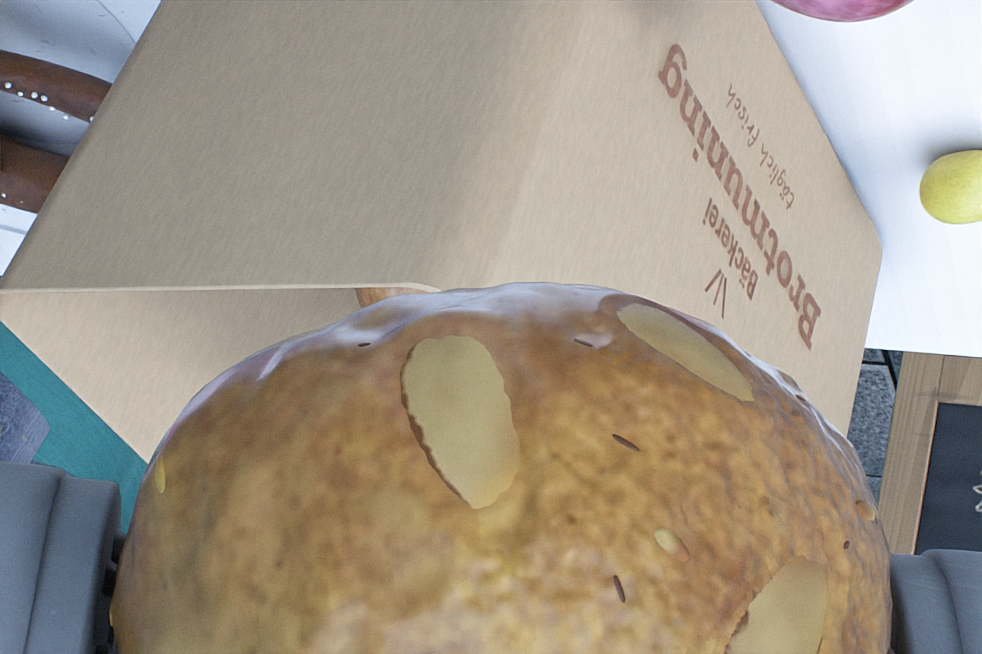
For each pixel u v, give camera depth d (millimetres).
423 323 116
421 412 113
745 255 557
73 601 125
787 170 581
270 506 114
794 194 584
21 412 1014
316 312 610
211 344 574
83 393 536
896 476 1848
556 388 113
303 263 460
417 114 474
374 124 478
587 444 112
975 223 625
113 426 545
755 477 115
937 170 593
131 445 551
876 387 2203
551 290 120
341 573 111
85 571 126
